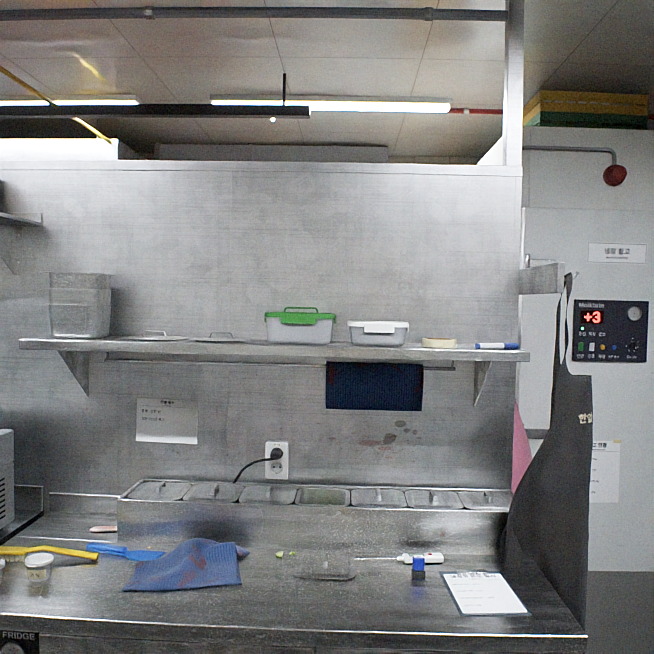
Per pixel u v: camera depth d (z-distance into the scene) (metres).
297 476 2.051
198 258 2.032
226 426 2.050
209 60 2.740
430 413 2.031
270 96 3.195
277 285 2.029
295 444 2.047
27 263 2.048
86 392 2.036
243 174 2.018
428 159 4.467
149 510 1.817
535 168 2.743
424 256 2.012
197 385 2.049
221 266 2.030
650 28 2.286
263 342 1.888
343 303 2.025
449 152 4.327
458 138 3.954
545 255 2.693
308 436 2.045
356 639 1.354
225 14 2.016
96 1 2.185
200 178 2.022
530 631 1.360
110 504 2.056
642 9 2.140
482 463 2.033
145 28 2.412
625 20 2.232
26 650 1.413
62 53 2.666
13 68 2.842
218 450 2.053
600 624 2.748
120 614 1.396
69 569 1.620
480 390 1.933
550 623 1.396
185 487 1.968
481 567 1.702
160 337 1.886
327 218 2.016
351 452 2.043
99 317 1.876
